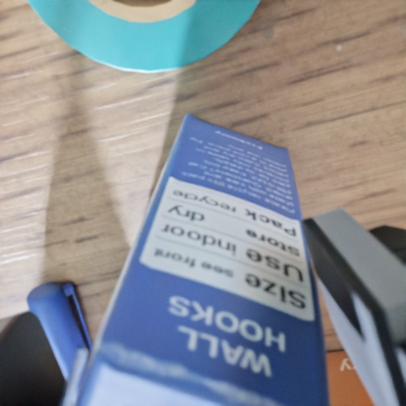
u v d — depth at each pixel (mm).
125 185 159
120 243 168
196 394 62
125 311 66
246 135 150
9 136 155
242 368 66
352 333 71
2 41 143
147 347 63
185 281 76
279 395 65
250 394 63
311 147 150
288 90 143
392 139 147
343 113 145
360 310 57
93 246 169
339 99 143
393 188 153
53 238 169
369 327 55
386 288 56
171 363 62
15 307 182
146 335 64
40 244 170
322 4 134
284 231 100
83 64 144
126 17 121
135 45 124
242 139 142
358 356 73
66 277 175
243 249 88
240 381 64
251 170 122
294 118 146
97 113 150
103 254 170
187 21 121
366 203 156
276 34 137
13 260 174
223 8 119
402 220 158
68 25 123
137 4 126
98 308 180
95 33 123
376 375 62
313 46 138
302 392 67
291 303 81
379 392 65
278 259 90
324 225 79
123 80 145
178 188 102
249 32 138
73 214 165
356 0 133
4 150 157
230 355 67
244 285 80
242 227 95
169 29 122
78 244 169
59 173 159
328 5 134
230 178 113
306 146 150
